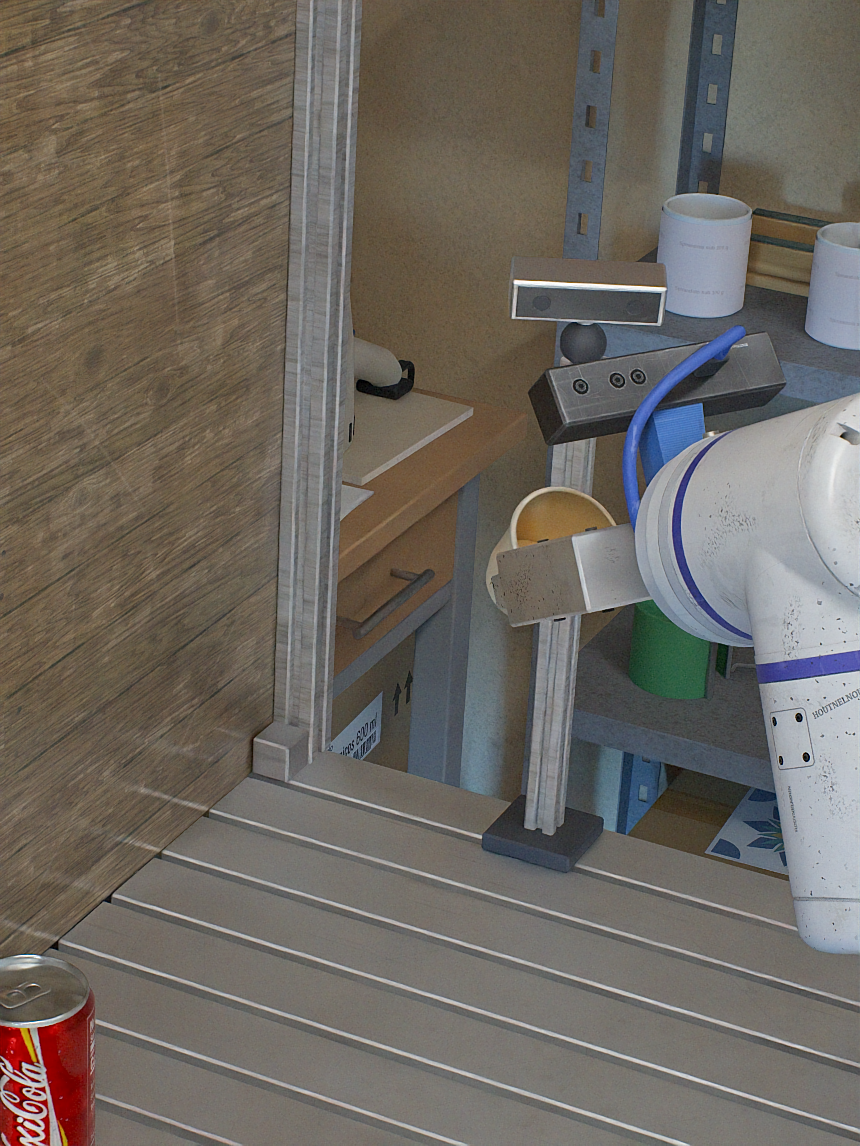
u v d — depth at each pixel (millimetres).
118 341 1519
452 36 2835
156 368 1566
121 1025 1541
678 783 2894
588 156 2456
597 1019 1571
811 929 1160
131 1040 1537
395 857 1722
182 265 1566
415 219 2933
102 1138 1447
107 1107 1481
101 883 1651
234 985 1583
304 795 1786
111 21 1435
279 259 1676
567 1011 1577
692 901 1697
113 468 1547
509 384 2956
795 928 1672
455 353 2971
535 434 2964
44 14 1376
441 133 2882
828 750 1141
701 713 2686
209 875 1691
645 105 2767
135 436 1562
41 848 1573
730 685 2743
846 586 1123
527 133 2837
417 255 2948
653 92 2758
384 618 2293
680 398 1299
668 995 1597
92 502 1534
